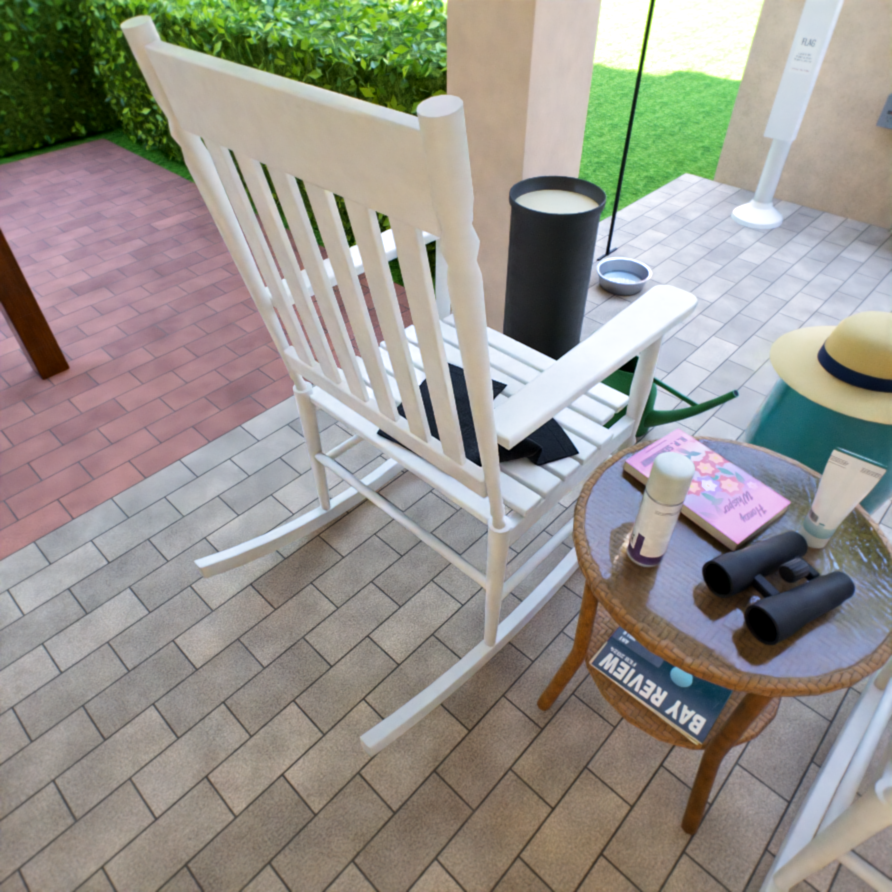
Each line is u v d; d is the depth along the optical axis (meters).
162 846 1.113
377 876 1.078
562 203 1.747
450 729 1.255
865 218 2.871
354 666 1.353
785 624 0.782
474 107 1.849
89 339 2.260
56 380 2.089
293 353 1.237
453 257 0.644
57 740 1.247
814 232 2.816
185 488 1.732
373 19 2.475
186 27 2.798
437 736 1.245
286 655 1.373
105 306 2.421
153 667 1.356
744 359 2.135
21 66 3.457
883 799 0.763
